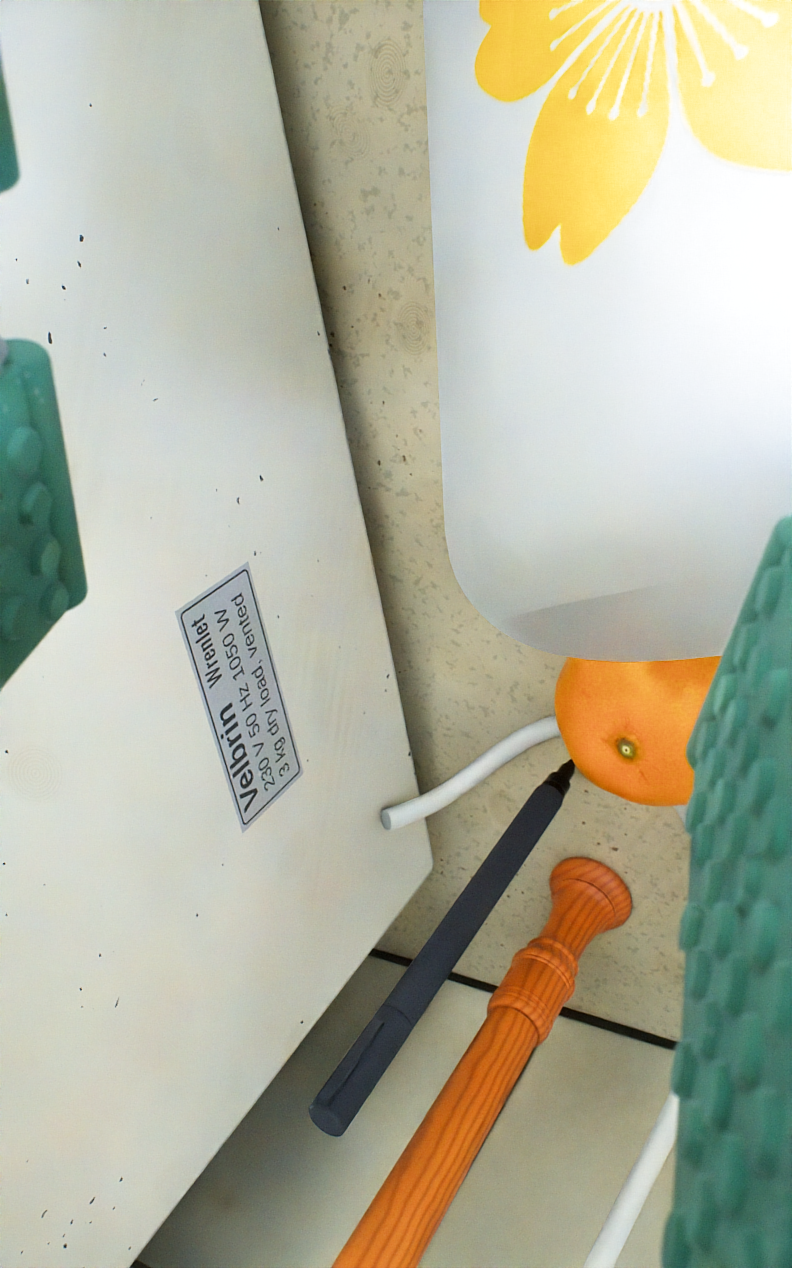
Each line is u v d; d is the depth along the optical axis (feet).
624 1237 0.939
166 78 0.798
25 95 0.696
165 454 0.838
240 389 0.905
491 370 0.446
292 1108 1.342
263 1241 1.190
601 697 0.920
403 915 1.483
